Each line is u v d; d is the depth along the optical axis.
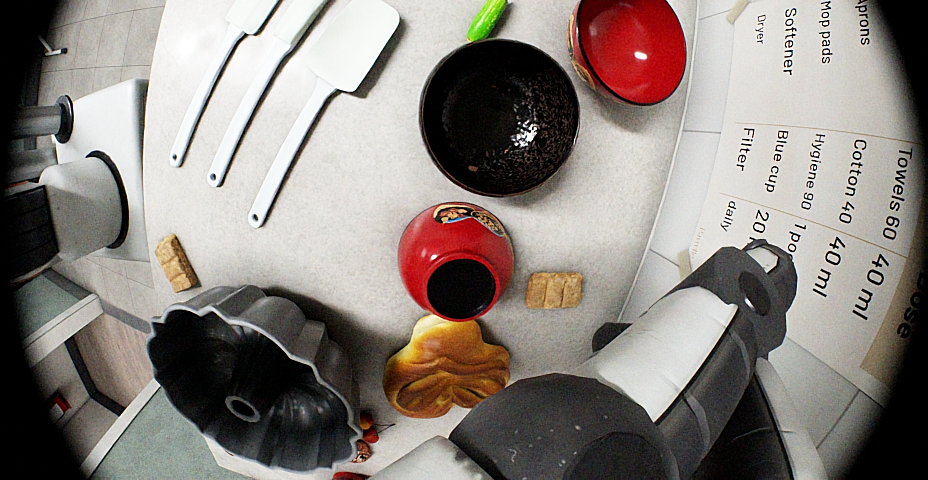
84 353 1.208
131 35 0.828
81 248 0.229
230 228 0.282
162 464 0.593
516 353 0.361
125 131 0.279
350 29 0.237
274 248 0.294
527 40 0.269
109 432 0.539
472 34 0.249
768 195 0.188
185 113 0.243
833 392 0.095
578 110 0.213
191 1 0.209
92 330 1.174
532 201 0.312
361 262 0.308
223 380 0.308
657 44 0.244
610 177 0.315
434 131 0.254
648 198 0.327
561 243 0.328
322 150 0.275
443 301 0.258
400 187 0.293
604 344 0.113
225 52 0.228
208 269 0.290
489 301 0.259
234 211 0.278
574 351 0.372
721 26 0.239
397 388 0.309
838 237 0.120
